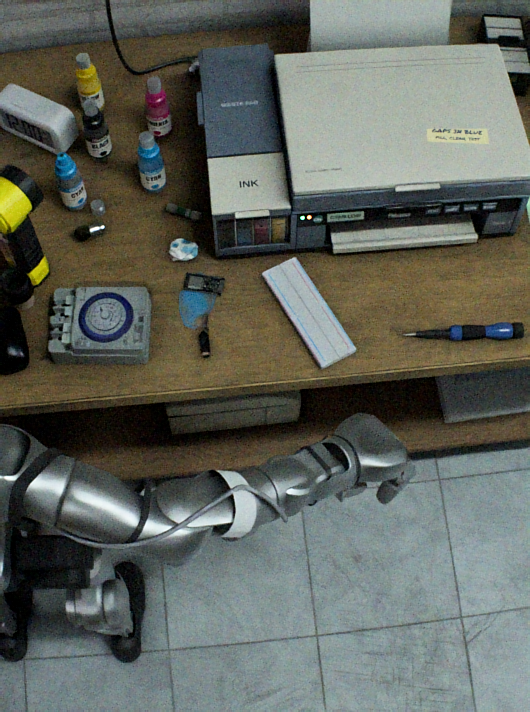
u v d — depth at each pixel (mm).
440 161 1242
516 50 1469
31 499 859
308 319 1312
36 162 1435
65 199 1367
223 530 944
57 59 1524
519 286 1346
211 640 1872
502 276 1353
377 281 1348
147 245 1372
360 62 1310
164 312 1326
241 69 1348
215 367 1292
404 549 1951
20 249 1251
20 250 1253
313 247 1354
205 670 1846
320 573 1931
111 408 1866
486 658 1854
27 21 1489
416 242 1340
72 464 886
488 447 2045
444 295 1339
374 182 1227
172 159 1436
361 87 1291
